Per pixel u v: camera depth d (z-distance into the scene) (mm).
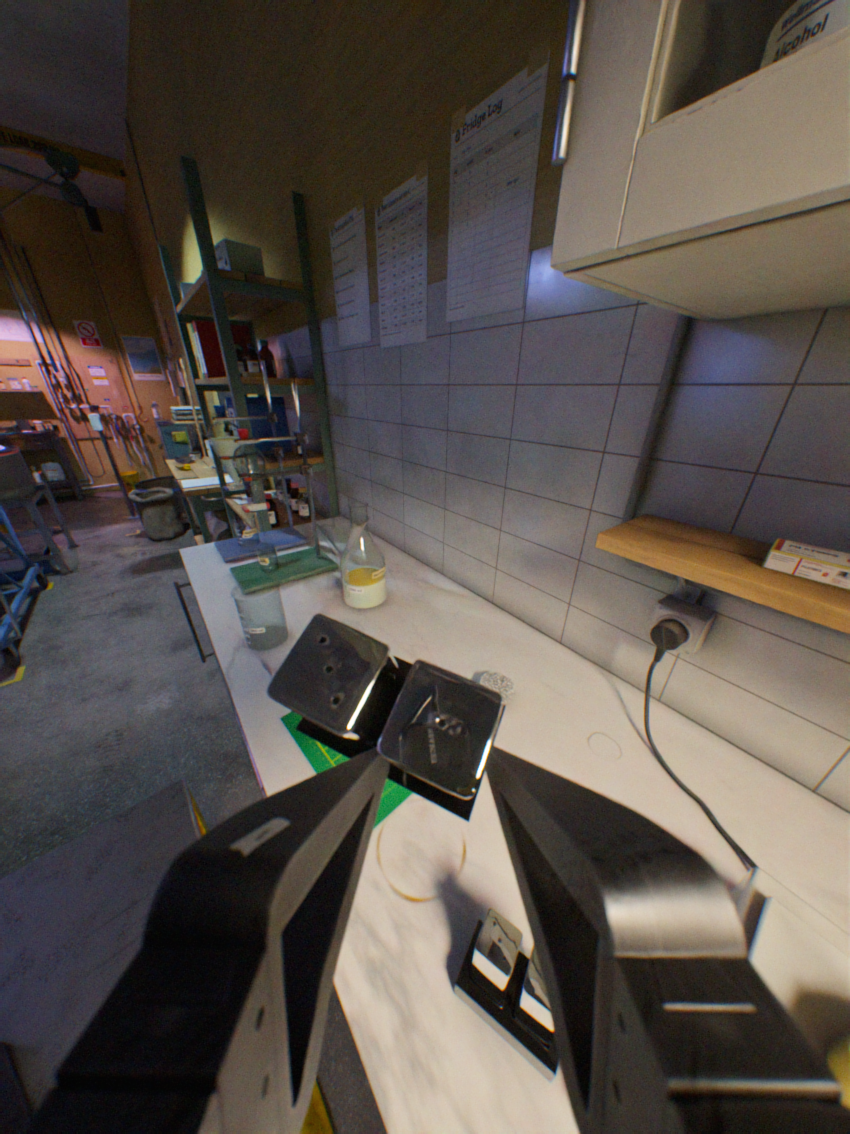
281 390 1239
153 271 3722
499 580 864
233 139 1363
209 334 1510
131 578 2841
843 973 266
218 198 1659
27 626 2264
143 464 5225
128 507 4097
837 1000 254
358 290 993
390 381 993
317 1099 696
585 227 235
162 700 1743
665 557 417
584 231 236
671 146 193
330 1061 814
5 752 1489
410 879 395
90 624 2290
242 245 1097
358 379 1122
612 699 628
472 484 848
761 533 457
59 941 345
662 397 486
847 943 289
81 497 4689
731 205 181
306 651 117
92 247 4201
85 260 4278
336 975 330
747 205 177
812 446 402
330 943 77
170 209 2435
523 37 516
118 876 391
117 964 331
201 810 1293
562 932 78
